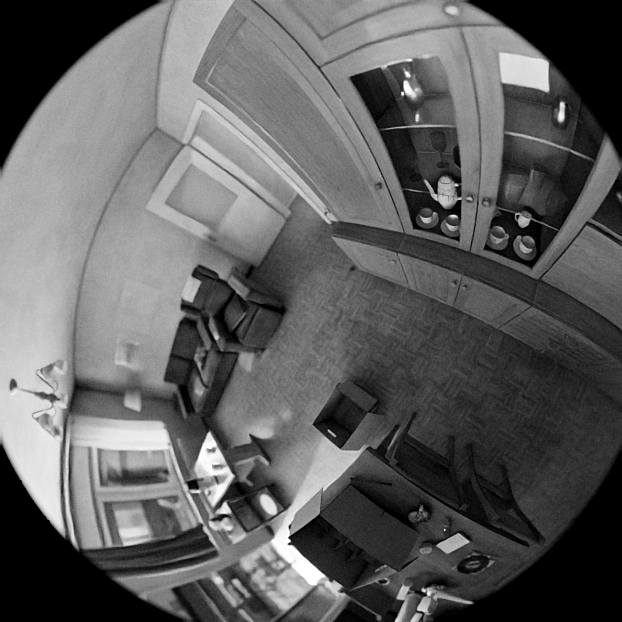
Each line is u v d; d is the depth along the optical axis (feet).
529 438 1.950
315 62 0.834
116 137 2.067
